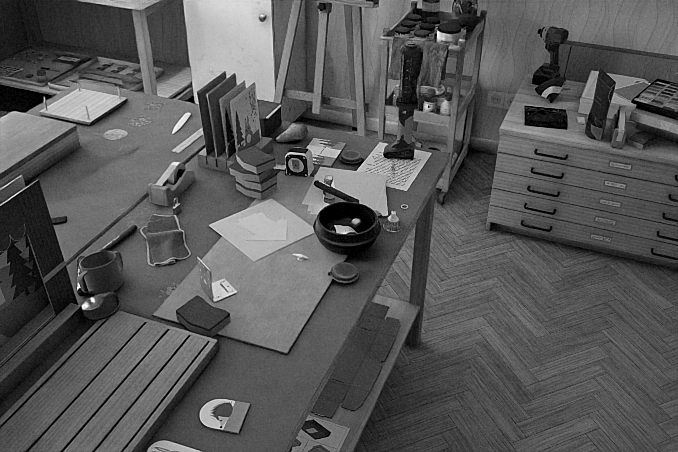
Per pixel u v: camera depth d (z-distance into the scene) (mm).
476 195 3407
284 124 2310
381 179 2015
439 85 2967
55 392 1337
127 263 1705
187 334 1470
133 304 1585
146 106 2401
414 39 2978
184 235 1782
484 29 3254
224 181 2017
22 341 1429
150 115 2348
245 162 1892
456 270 2934
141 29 3370
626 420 2309
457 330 2642
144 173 2046
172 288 1632
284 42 3546
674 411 2343
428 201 2208
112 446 1240
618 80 3095
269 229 1813
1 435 1255
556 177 2847
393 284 2854
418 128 3735
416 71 1972
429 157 2148
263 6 3343
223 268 1687
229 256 1726
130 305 1582
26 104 4136
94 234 1799
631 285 2872
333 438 1985
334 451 1950
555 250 3057
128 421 1285
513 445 2222
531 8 3294
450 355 2536
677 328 2669
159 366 1396
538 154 2823
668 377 2466
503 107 3592
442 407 2341
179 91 3866
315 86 3269
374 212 1752
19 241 1415
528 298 2797
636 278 2909
